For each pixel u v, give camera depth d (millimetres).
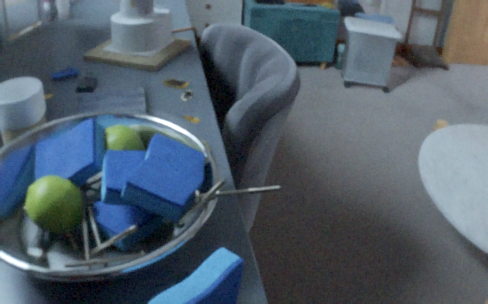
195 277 366
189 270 455
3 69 876
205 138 679
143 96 754
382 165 1959
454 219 1252
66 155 493
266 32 2610
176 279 443
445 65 3138
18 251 426
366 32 2409
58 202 431
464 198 1346
